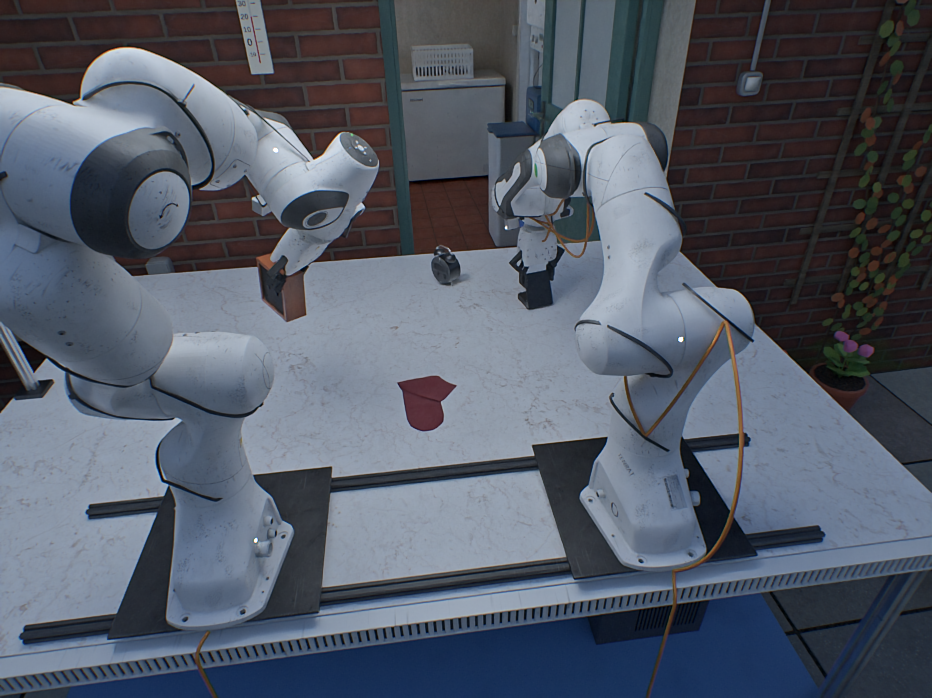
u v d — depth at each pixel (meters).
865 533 0.963
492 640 1.490
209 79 1.672
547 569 0.898
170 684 1.418
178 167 0.493
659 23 1.978
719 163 2.056
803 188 2.162
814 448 1.130
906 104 2.025
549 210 1.340
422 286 1.732
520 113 4.871
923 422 2.460
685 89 1.897
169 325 0.649
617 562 0.898
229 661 0.852
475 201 4.854
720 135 2.000
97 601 0.893
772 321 2.489
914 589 1.067
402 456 1.139
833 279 2.406
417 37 5.156
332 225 0.962
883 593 1.106
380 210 1.960
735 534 0.936
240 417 0.762
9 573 0.939
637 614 1.417
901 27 1.856
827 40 1.881
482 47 5.280
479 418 1.228
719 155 2.040
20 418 1.265
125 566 0.945
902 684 1.588
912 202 2.224
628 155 0.828
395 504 1.039
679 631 1.486
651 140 0.925
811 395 1.264
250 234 1.936
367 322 1.566
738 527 0.947
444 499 1.046
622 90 2.162
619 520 0.925
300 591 0.870
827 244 2.316
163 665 0.836
